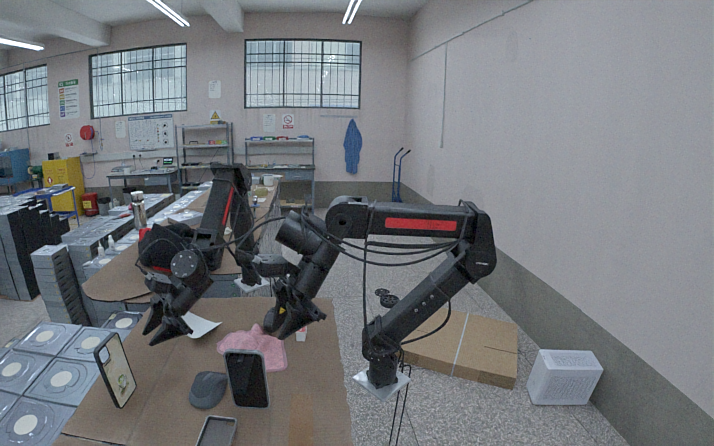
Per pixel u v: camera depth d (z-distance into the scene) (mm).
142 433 488
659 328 1188
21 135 4700
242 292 1279
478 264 537
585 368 1498
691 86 971
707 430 807
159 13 4251
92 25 3912
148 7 3919
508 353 1977
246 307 950
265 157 5498
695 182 1016
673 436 972
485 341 2120
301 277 562
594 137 1650
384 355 606
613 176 1527
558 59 1871
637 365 1287
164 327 612
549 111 2043
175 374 654
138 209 1558
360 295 2959
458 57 3393
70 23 3387
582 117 1732
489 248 527
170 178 4825
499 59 2600
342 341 2306
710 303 925
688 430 902
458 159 3590
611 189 1547
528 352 2113
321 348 785
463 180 3488
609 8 1350
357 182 5807
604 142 1574
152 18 4425
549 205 2116
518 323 2450
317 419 572
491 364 1886
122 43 4560
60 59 4431
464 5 3093
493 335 2182
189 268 619
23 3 2431
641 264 1337
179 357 710
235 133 5313
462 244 576
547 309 2103
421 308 586
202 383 590
